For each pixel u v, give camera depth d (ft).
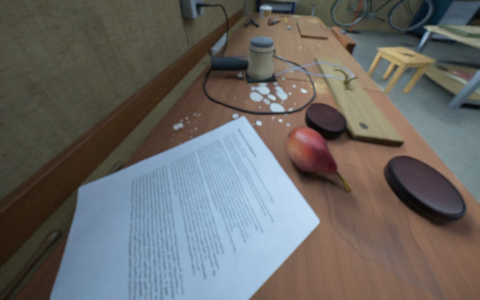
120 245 0.628
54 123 0.830
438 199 0.714
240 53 2.205
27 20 0.695
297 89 1.531
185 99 1.378
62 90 0.845
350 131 1.101
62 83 0.841
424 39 6.515
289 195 0.785
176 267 0.587
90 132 0.969
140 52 1.315
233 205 0.751
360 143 1.046
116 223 0.688
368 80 1.690
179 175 0.857
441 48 9.914
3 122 0.666
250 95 1.432
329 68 1.768
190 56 1.995
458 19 9.786
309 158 0.779
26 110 0.726
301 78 1.697
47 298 0.529
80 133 0.955
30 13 0.701
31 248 0.717
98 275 0.566
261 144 1.018
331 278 0.576
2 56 0.643
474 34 5.152
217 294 0.539
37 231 0.764
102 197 0.766
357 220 0.715
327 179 0.857
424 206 0.701
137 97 1.257
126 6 1.141
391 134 1.037
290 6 7.380
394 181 0.800
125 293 0.537
